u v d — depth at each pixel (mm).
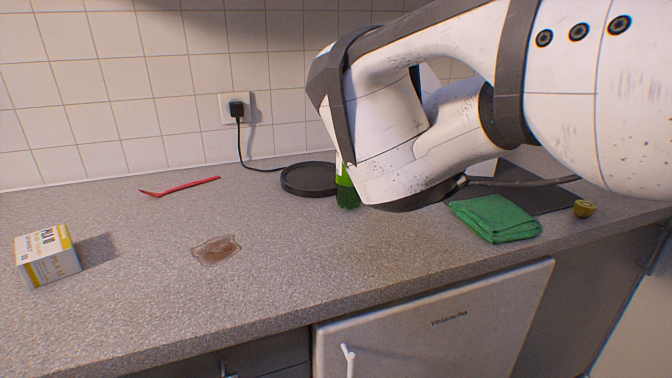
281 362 643
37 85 788
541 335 989
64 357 456
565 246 740
